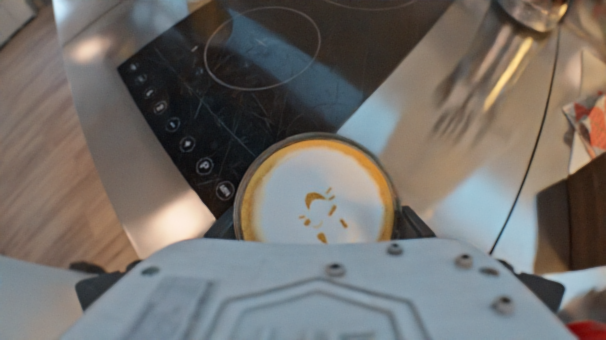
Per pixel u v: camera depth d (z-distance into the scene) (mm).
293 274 54
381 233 119
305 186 128
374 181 130
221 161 248
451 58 299
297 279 52
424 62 299
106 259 938
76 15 481
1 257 450
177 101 294
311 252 65
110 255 949
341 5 363
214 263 59
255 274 54
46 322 443
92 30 426
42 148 1318
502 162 219
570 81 260
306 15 356
